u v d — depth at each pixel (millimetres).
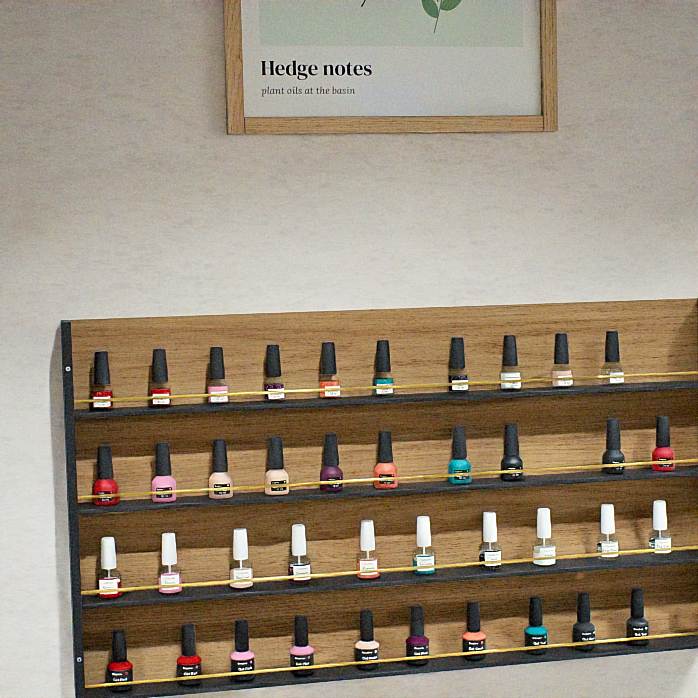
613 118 2093
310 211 2006
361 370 2031
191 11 1954
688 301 2131
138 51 1942
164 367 1937
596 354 2105
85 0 1923
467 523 2079
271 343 2001
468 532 2081
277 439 1977
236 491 2004
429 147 2037
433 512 2067
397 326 2038
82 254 1943
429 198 2042
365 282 2029
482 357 2068
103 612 1975
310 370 2016
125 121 1944
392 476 2008
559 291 2092
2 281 1923
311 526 2030
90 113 1934
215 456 1961
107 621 1977
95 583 1970
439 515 2070
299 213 2003
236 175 1981
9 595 1951
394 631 2066
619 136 2097
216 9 1961
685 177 2123
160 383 1972
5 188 1916
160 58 1949
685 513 2152
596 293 2105
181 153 1963
